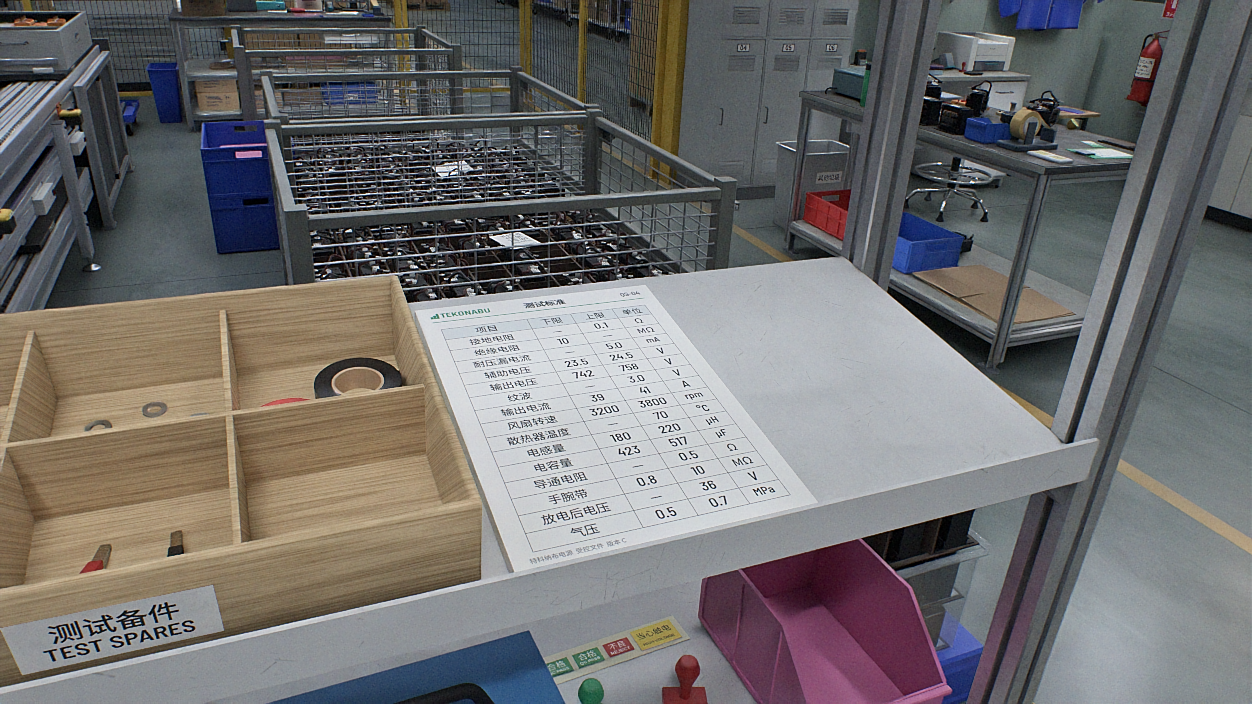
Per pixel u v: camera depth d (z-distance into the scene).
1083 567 2.287
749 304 0.814
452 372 0.657
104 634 0.414
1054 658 1.985
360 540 0.443
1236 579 2.266
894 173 0.866
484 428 0.607
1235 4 0.524
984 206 5.152
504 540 0.524
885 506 0.589
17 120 3.279
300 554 0.433
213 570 0.418
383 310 0.652
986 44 5.542
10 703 0.402
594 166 3.287
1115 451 0.678
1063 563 0.719
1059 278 4.328
